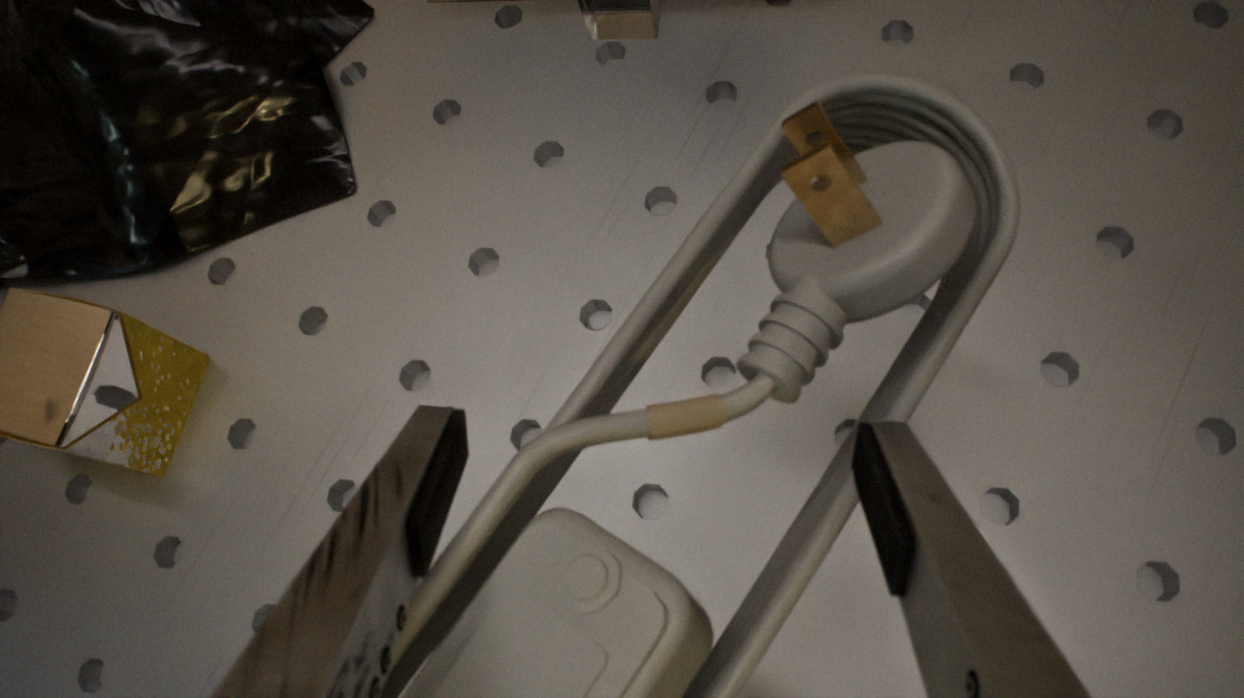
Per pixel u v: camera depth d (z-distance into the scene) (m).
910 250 0.142
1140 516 0.276
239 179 0.365
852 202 0.147
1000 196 0.169
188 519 0.334
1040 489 0.284
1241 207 0.300
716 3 0.363
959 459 0.291
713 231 0.164
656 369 0.319
